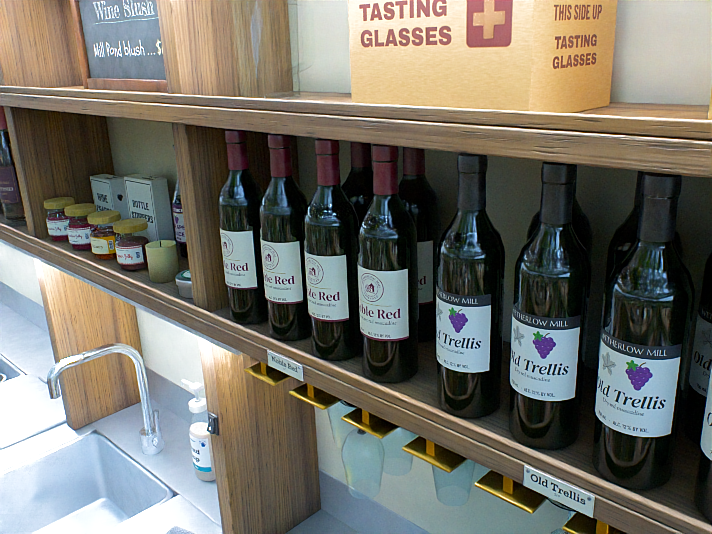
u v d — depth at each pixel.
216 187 1.076
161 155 1.515
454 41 0.669
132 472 1.624
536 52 0.616
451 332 0.748
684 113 0.647
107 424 1.780
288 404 1.290
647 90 0.745
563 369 0.677
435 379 0.869
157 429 1.601
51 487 1.690
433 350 0.949
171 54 0.991
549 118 0.578
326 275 0.884
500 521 1.069
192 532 1.333
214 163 1.064
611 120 0.541
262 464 1.272
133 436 1.720
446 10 0.666
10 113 1.498
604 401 0.641
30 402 1.884
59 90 1.247
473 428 0.734
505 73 0.636
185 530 1.337
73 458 1.717
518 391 0.708
